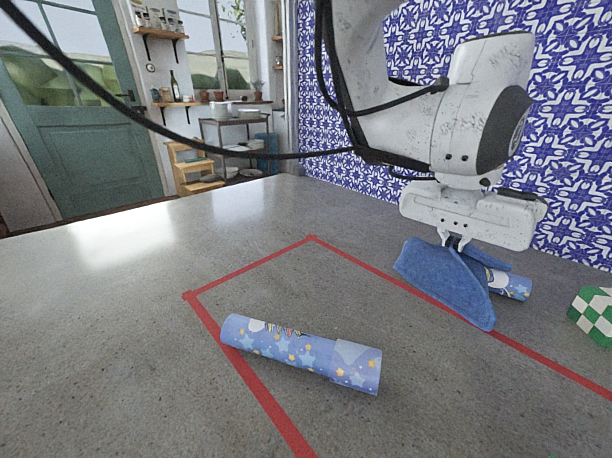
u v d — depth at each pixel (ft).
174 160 9.005
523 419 0.988
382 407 1.005
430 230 2.296
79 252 1.939
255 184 3.370
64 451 0.899
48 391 1.067
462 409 1.007
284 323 1.362
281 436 0.919
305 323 1.364
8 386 1.092
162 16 7.842
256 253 1.946
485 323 1.347
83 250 1.962
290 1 2.923
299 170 3.682
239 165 11.526
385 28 2.361
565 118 1.725
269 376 1.108
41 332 1.314
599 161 1.680
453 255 1.563
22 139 6.943
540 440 0.936
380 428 0.944
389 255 1.939
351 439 0.914
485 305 1.420
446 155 0.883
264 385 1.074
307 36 3.016
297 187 3.278
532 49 0.929
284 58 3.209
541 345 1.269
